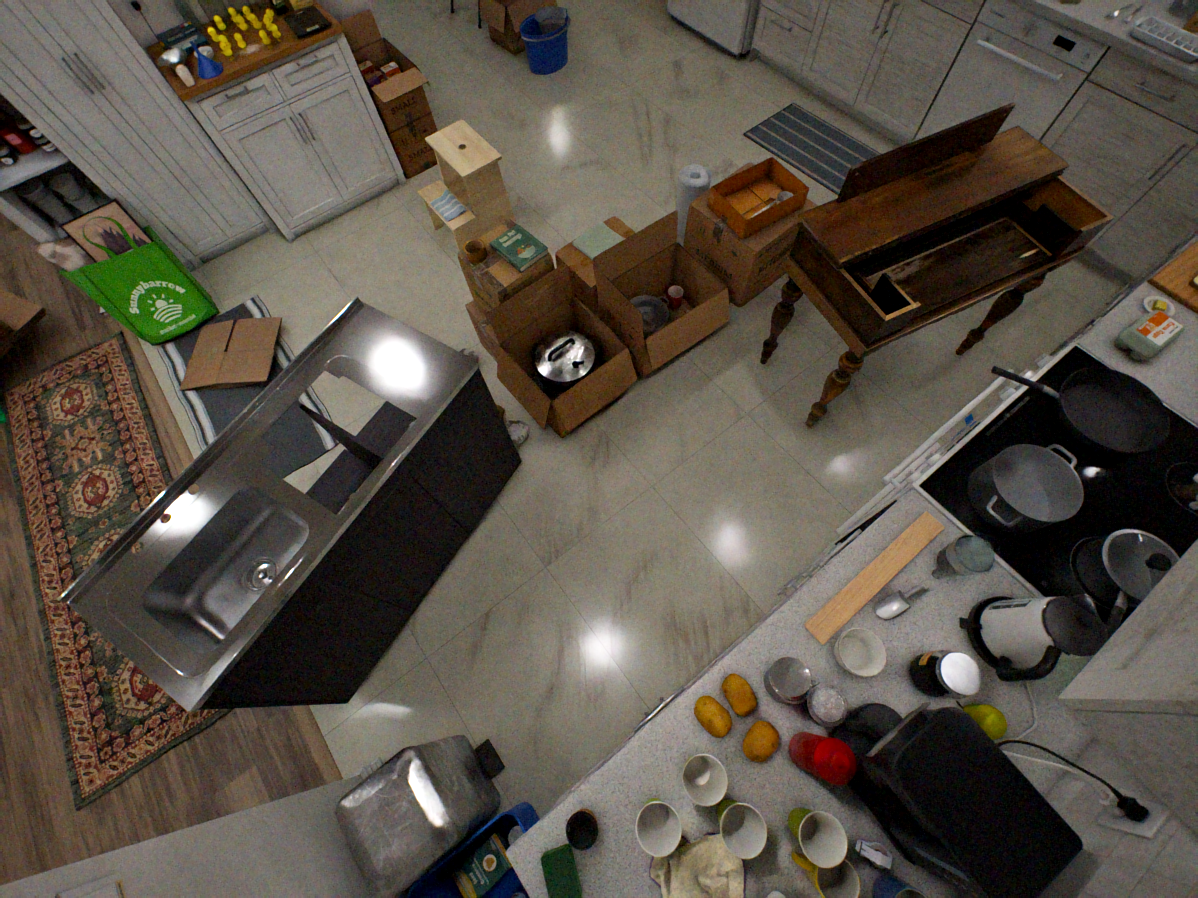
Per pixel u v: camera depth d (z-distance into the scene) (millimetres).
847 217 1885
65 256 2652
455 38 4075
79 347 2954
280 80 2592
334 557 1527
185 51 2417
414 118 3164
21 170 2425
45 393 2822
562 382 2365
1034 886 813
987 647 1231
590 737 2021
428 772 1532
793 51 3463
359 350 1738
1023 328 2710
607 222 2741
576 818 1065
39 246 2610
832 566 1358
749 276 2623
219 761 2046
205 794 2001
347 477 2035
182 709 2126
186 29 2507
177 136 2645
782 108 3538
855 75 3233
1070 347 1598
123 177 2624
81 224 2620
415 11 4267
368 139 3049
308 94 2704
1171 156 2301
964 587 1320
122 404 2769
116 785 2019
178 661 1350
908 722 923
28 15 2087
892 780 934
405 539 1836
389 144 3133
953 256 1992
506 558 2331
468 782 1754
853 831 1122
